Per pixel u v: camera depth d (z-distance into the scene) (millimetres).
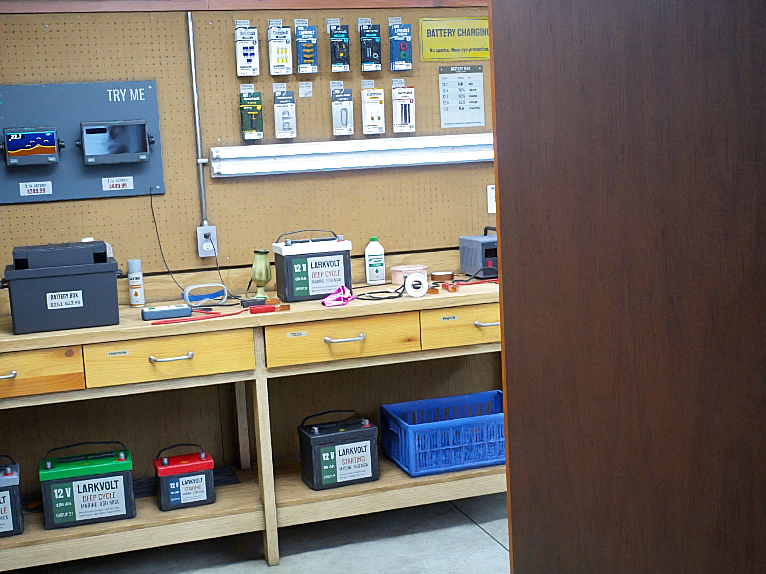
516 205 1893
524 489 1973
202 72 4052
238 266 4203
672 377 1459
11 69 3848
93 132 3860
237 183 4141
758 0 1215
